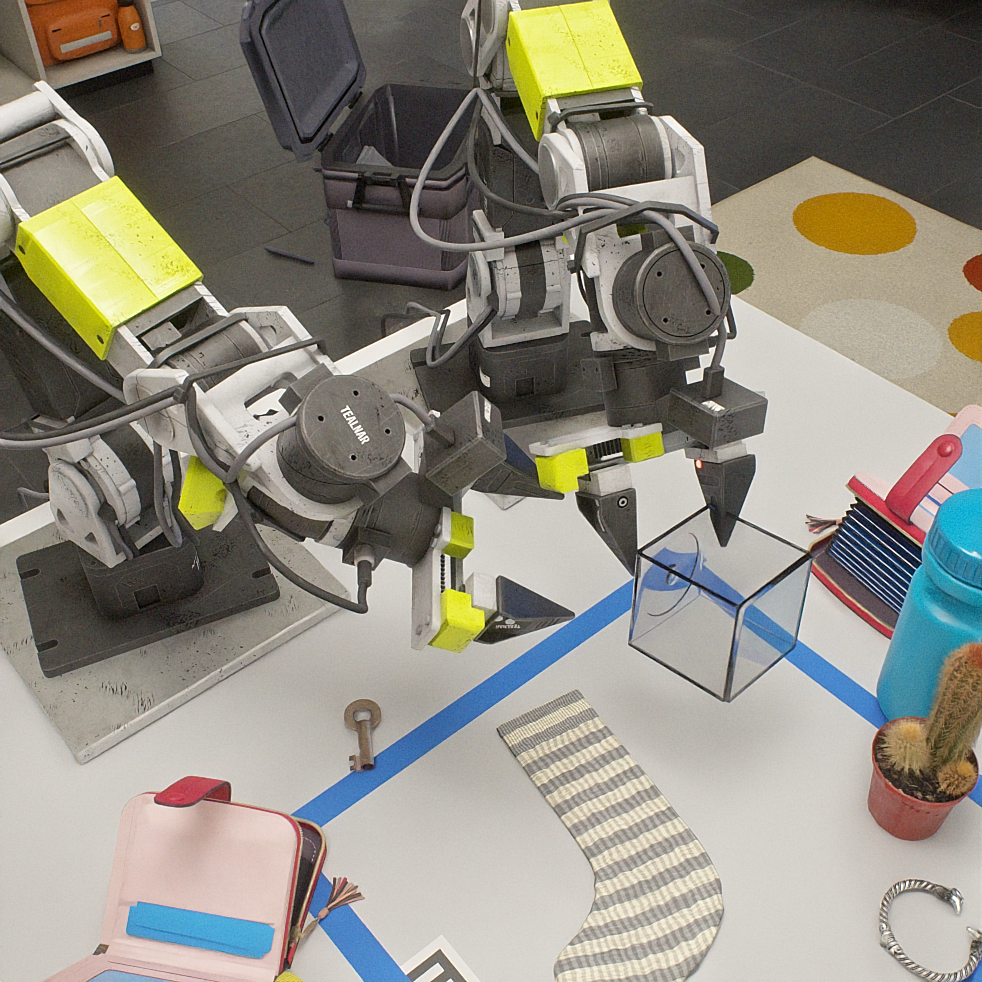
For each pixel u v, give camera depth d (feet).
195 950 2.247
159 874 2.269
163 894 2.262
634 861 2.435
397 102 9.445
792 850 2.463
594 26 2.453
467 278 3.364
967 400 7.738
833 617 2.922
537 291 3.176
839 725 2.688
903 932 2.327
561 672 2.818
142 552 2.783
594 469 2.394
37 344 2.410
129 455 2.590
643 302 2.107
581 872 2.438
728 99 11.100
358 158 8.987
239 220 9.687
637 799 2.541
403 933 2.350
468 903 2.394
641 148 2.281
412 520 2.188
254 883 2.241
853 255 9.048
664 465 3.348
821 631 2.891
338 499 2.022
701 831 2.500
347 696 2.781
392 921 2.369
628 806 2.529
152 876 2.270
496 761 2.640
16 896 2.429
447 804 2.562
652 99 11.139
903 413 3.490
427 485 2.162
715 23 12.421
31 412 7.909
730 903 2.380
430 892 2.413
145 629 2.853
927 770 2.396
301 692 2.793
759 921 2.351
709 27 12.348
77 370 2.245
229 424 1.986
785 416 3.493
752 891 2.398
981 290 8.661
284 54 8.281
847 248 9.123
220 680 2.815
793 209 9.570
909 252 9.060
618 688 2.779
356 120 8.939
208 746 2.688
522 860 2.461
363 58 11.984
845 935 2.325
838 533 3.038
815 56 11.757
